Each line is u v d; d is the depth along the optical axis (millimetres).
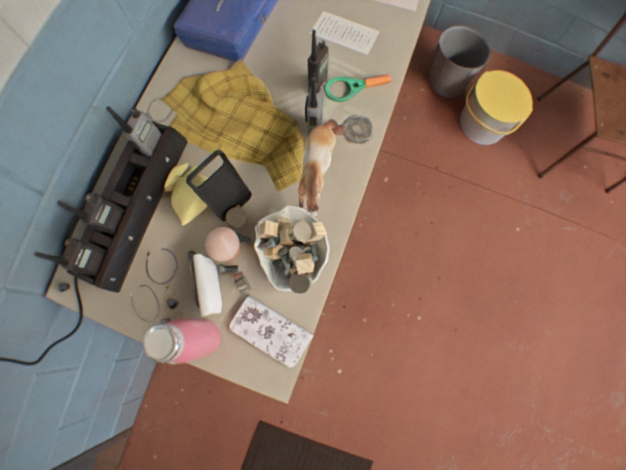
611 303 1619
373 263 1667
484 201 1729
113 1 667
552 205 1725
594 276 1648
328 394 1547
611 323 1598
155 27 825
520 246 1682
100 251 697
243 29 795
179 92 846
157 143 767
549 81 1880
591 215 1714
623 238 1688
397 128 1810
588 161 1777
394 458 1486
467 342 1590
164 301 745
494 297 1632
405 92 1855
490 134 1684
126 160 750
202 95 816
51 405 897
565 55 1733
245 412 1530
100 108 756
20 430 788
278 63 864
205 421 1521
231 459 1487
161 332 517
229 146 811
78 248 630
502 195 1736
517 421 1511
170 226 778
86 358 1016
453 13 1789
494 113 1552
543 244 1683
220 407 1534
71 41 611
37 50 548
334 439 1506
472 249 1680
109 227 702
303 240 688
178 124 829
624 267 1656
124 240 721
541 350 1577
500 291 1637
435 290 1640
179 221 781
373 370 1568
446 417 1521
